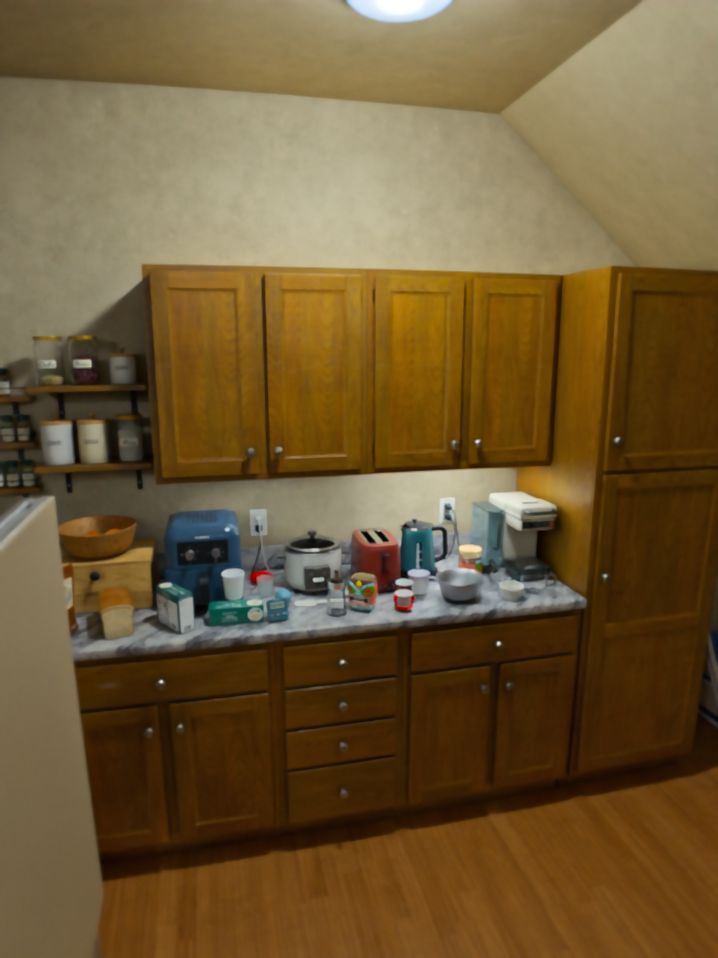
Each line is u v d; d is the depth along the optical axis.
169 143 2.284
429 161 2.509
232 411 2.224
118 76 2.146
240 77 2.176
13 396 2.282
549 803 2.555
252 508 2.641
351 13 1.747
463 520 2.875
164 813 2.148
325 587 2.398
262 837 2.368
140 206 2.306
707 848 2.296
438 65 2.085
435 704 2.311
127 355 2.252
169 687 2.056
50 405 2.378
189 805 2.163
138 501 2.528
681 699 2.585
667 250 2.546
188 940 1.945
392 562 2.409
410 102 2.415
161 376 2.139
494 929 1.985
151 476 2.519
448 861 2.264
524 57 2.017
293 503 2.676
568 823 2.442
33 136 2.178
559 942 1.934
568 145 2.406
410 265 2.579
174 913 2.043
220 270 2.131
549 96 2.240
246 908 2.066
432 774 2.375
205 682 2.081
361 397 2.334
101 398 2.415
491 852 2.304
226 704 2.115
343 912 2.053
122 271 2.339
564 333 2.434
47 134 2.187
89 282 2.320
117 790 2.097
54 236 2.261
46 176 2.215
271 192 2.400
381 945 1.933
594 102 2.114
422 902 2.091
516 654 2.339
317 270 2.204
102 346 2.377
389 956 1.896
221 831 2.213
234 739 2.156
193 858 2.275
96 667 1.987
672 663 2.532
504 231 2.639
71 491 2.455
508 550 2.648
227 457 2.253
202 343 2.153
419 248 2.573
